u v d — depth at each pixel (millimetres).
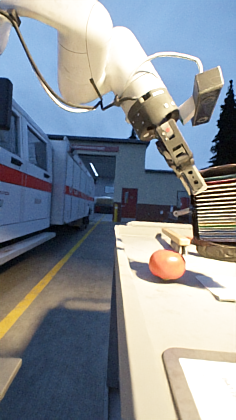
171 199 12909
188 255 549
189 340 188
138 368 99
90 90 341
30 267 2913
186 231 866
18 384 1043
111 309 832
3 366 358
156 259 325
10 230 2264
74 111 333
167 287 313
